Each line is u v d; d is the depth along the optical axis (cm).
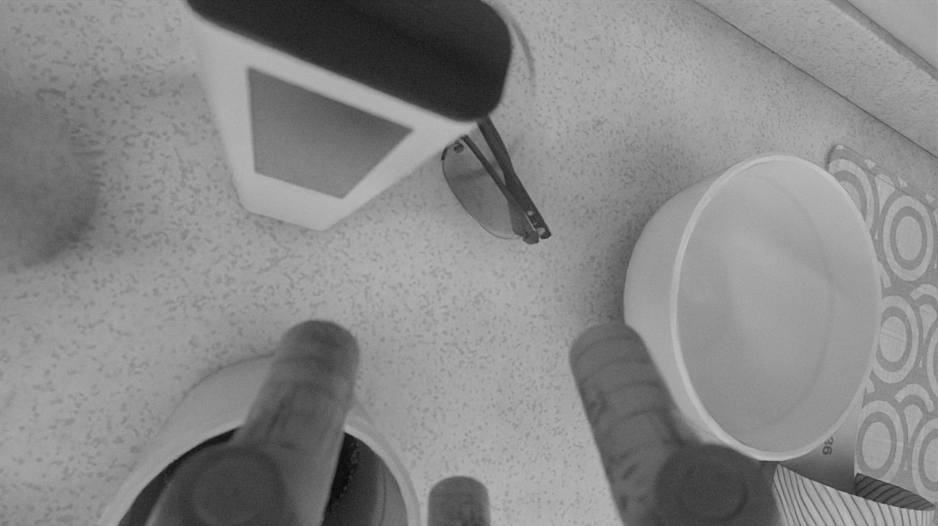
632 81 29.7
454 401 25.1
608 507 28.7
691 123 31.5
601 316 28.6
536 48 27.2
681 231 22.1
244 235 21.5
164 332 20.3
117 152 19.8
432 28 6.3
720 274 31.4
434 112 6.4
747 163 23.3
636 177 29.7
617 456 7.8
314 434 7.6
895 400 38.9
